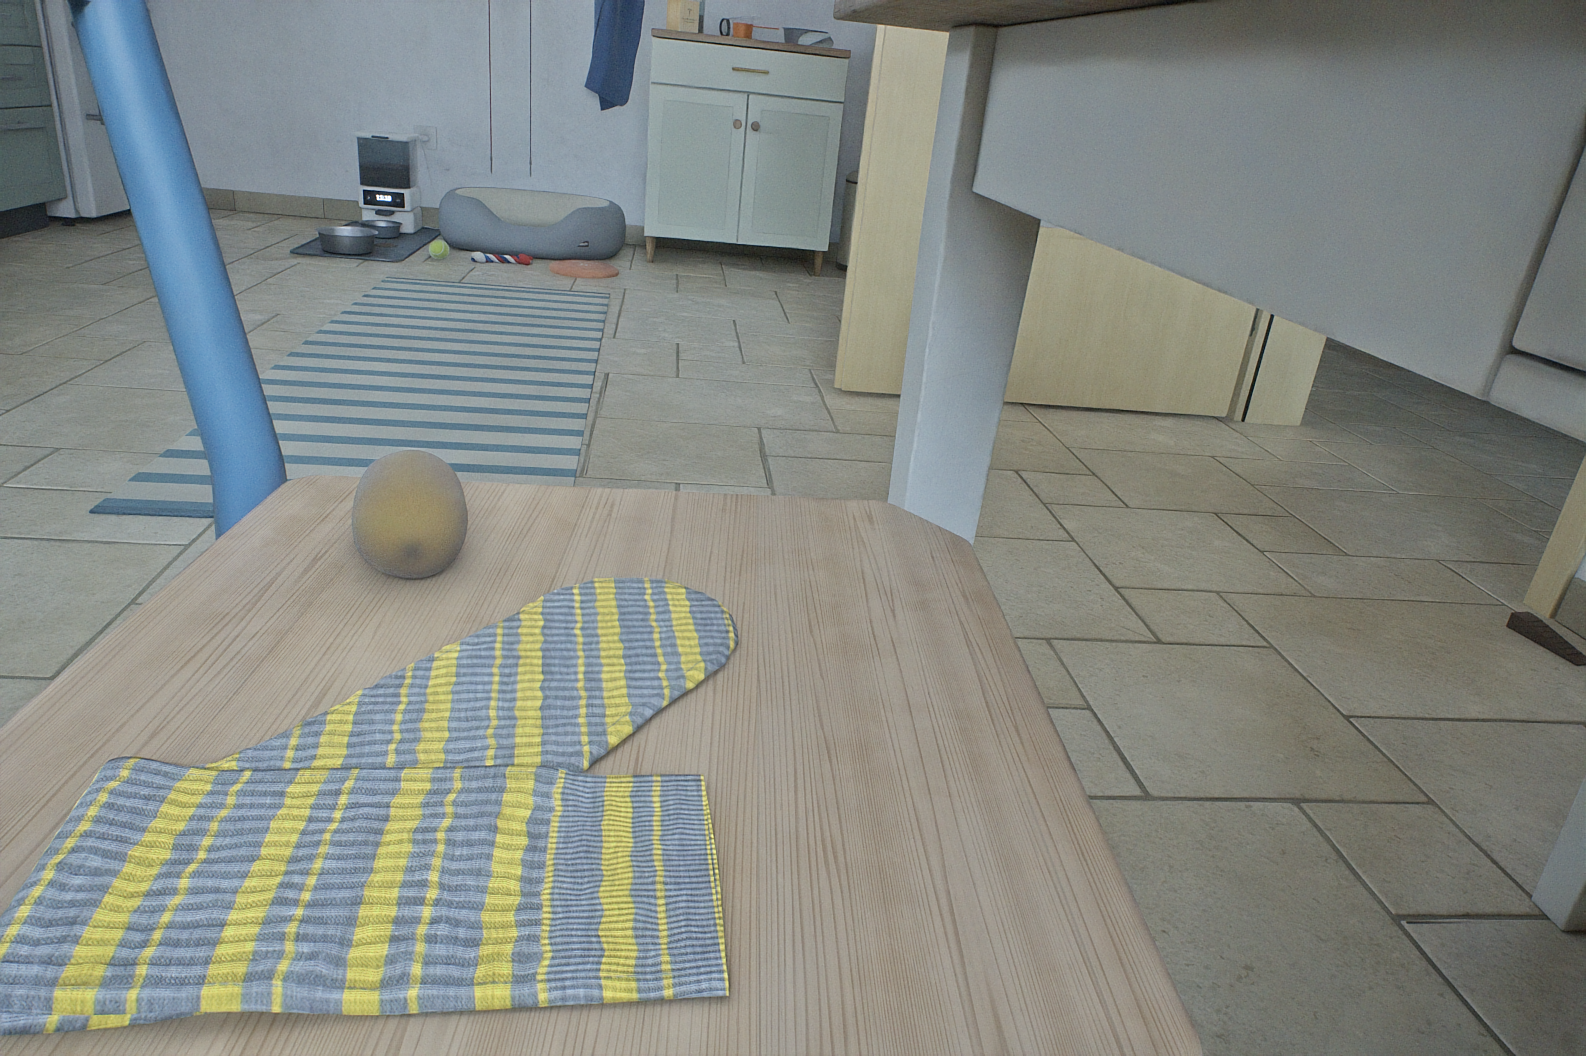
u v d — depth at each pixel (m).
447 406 2.107
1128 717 1.279
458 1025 0.249
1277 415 2.624
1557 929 1.001
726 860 0.311
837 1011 0.264
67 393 1.973
